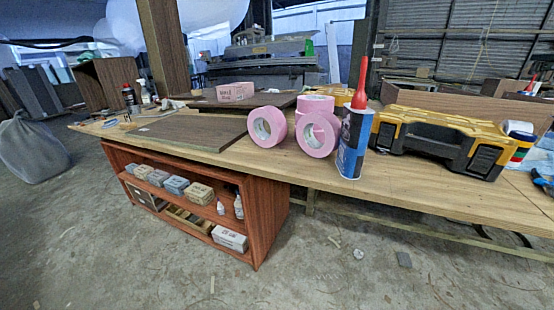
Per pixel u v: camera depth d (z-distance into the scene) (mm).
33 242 1032
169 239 1106
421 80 3251
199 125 806
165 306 749
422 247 939
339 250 993
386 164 470
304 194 1466
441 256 872
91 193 1560
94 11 6447
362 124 350
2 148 1461
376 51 4385
